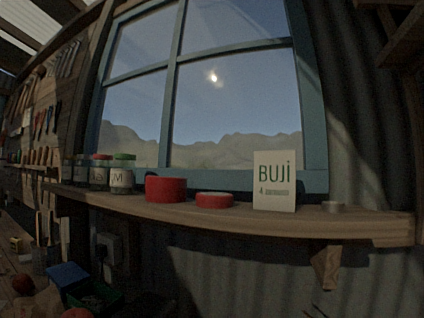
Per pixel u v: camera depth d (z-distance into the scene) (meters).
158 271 0.477
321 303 0.332
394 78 0.316
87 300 0.328
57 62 0.778
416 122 0.239
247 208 0.285
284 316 0.349
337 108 0.369
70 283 0.347
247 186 0.371
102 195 0.332
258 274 0.385
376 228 0.159
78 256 0.557
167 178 0.308
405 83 0.256
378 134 0.325
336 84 0.371
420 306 0.226
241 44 0.426
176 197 0.315
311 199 0.371
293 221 0.196
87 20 0.833
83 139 0.616
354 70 0.363
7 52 1.099
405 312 0.245
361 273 0.307
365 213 0.207
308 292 0.336
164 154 0.461
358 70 0.354
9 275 0.337
